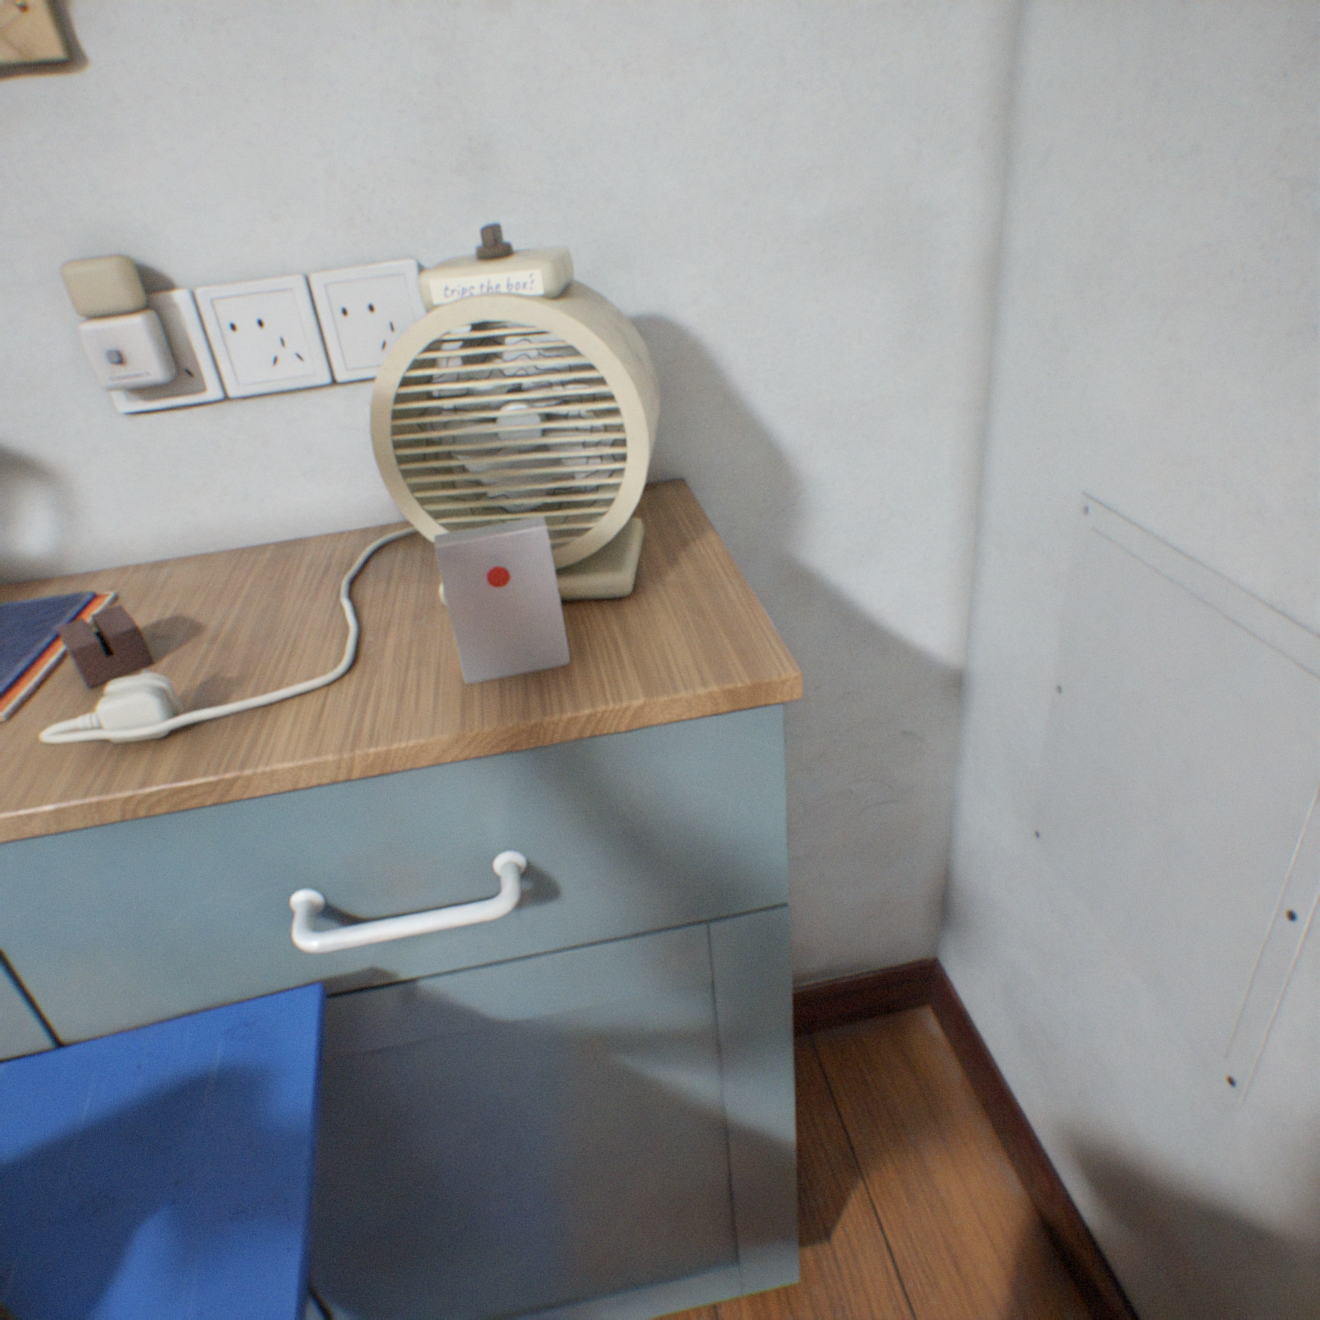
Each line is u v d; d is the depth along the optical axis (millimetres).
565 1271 859
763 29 691
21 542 783
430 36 658
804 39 699
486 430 603
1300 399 517
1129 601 698
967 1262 1003
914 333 826
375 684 589
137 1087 523
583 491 664
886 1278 997
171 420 756
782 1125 792
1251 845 612
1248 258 536
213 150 670
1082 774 807
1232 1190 700
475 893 604
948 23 710
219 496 793
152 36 632
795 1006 1240
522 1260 838
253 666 625
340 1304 824
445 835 577
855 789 1082
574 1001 671
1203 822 656
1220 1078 688
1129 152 618
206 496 791
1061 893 886
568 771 569
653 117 708
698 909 646
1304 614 540
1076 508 753
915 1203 1061
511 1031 684
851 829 1113
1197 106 554
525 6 659
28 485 762
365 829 564
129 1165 482
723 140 724
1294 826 571
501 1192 781
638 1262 873
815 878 1143
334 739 539
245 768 523
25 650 661
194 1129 497
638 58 687
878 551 930
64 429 745
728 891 642
